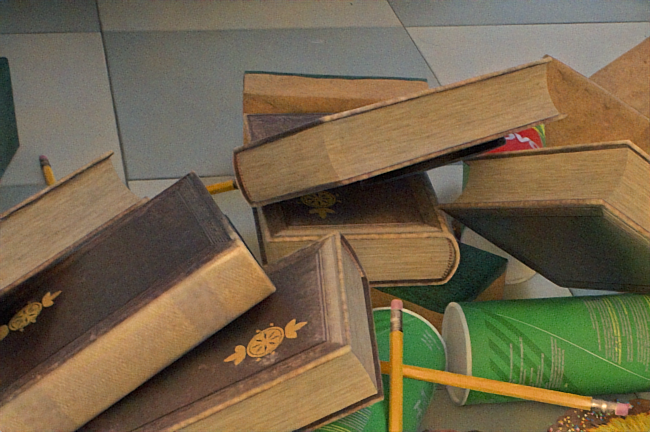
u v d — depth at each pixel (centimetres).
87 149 106.0
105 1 131.7
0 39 122.0
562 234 78.6
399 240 82.8
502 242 86.4
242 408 68.0
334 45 127.6
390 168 75.5
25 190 99.9
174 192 77.8
